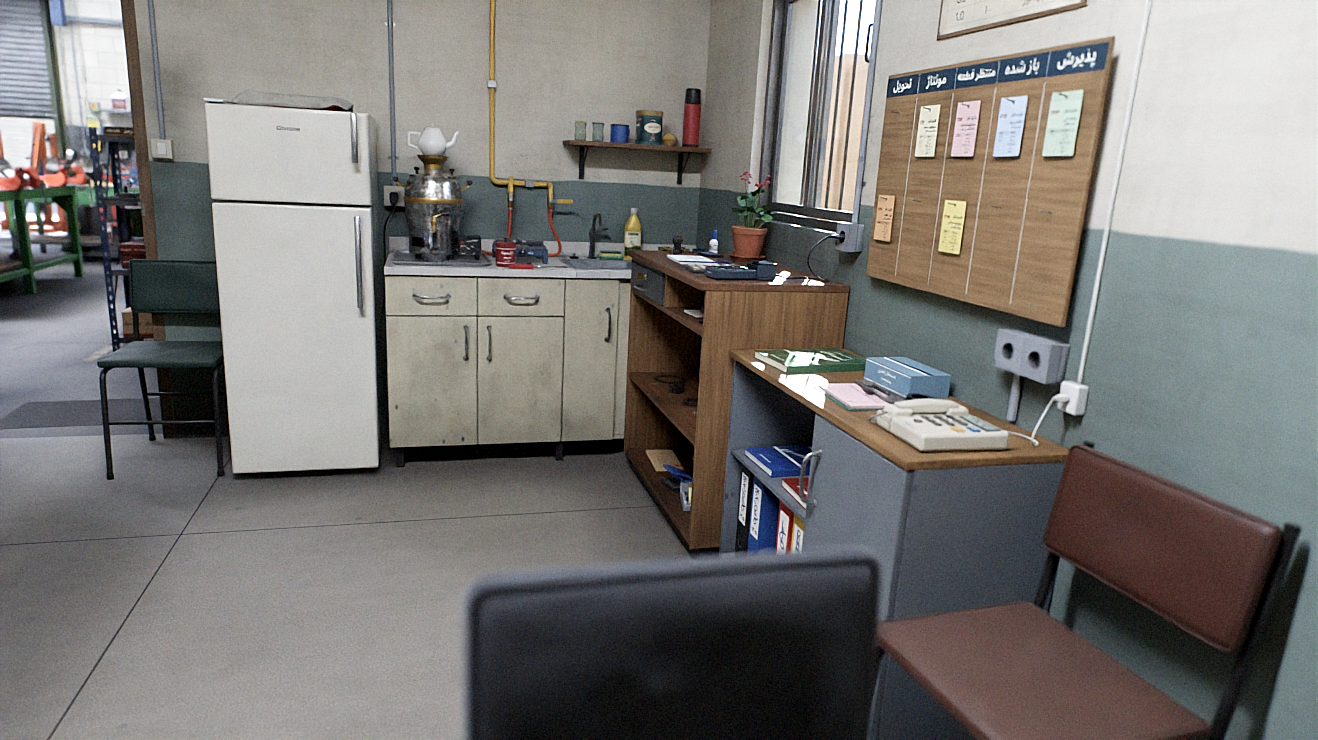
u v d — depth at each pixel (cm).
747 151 341.9
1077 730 126.3
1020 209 180.0
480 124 368.4
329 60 346.3
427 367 335.9
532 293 339.8
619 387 362.1
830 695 85.8
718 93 374.4
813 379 219.9
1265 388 132.0
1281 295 129.3
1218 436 140.0
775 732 85.2
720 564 81.2
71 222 771.9
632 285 335.8
